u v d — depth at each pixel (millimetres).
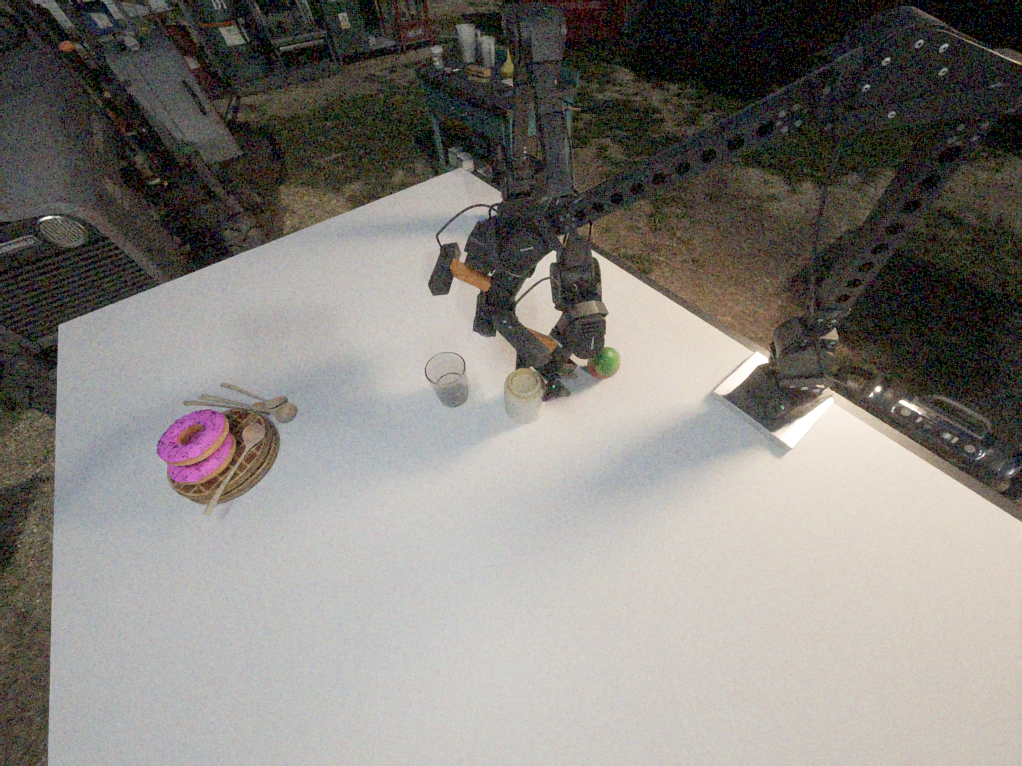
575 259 569
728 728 447
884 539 565
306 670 498
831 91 322
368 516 618
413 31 5395
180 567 582
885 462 637
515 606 532
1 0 1846
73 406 783
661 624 512
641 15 4744
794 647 491
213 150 2205
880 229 413
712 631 505
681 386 750
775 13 3736
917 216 393
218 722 469
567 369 641
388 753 446
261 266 1058
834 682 468
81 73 2055
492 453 678
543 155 590
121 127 1691
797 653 487
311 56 5150
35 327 1118
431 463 671
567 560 565
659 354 802
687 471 642
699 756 434
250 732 463
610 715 458
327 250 1093
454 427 714
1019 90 283
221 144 2210
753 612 516
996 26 5023
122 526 625
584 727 453
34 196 968
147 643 523
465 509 618
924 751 429
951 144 340
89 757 455
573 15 4750
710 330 838
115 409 773
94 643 526
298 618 534
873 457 643
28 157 1011
